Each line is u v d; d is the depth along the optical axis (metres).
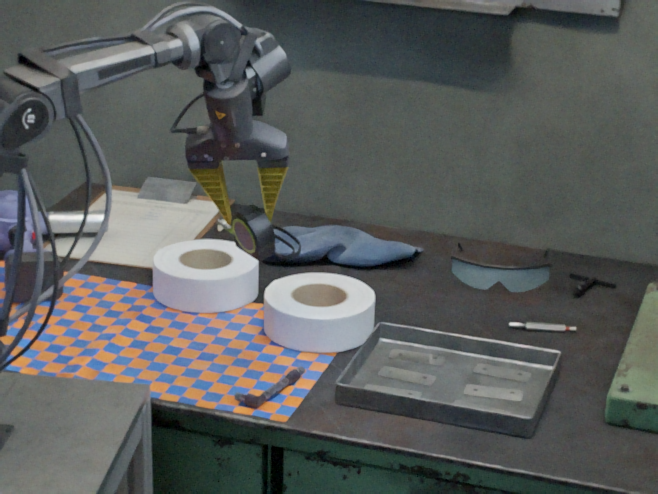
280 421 2.011
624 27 2.444
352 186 2.693
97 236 1.862
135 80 2.754
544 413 2.046
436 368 2.148
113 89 2.775
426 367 2.150
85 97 2.799
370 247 2.453
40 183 2.896
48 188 2.894
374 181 2.677
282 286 2.261
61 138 2.846
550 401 2.076
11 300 1.786
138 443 2.009
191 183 2.723
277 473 2.118
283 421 2.011
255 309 2.314
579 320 2.308
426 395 2.076
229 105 1.934
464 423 2.005
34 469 1.819
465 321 2.296
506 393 2.081
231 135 1.977
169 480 2.126
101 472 1.816
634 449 1.966
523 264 2.493
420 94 2.593
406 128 2.623
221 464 2.088
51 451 1.857
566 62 2.494
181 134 2.764
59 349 2.182
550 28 2.482
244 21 2.647
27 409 1.949
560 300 2.371
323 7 2.592
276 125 2.698
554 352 2.147
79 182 2.868
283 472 2.143
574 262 2.505
